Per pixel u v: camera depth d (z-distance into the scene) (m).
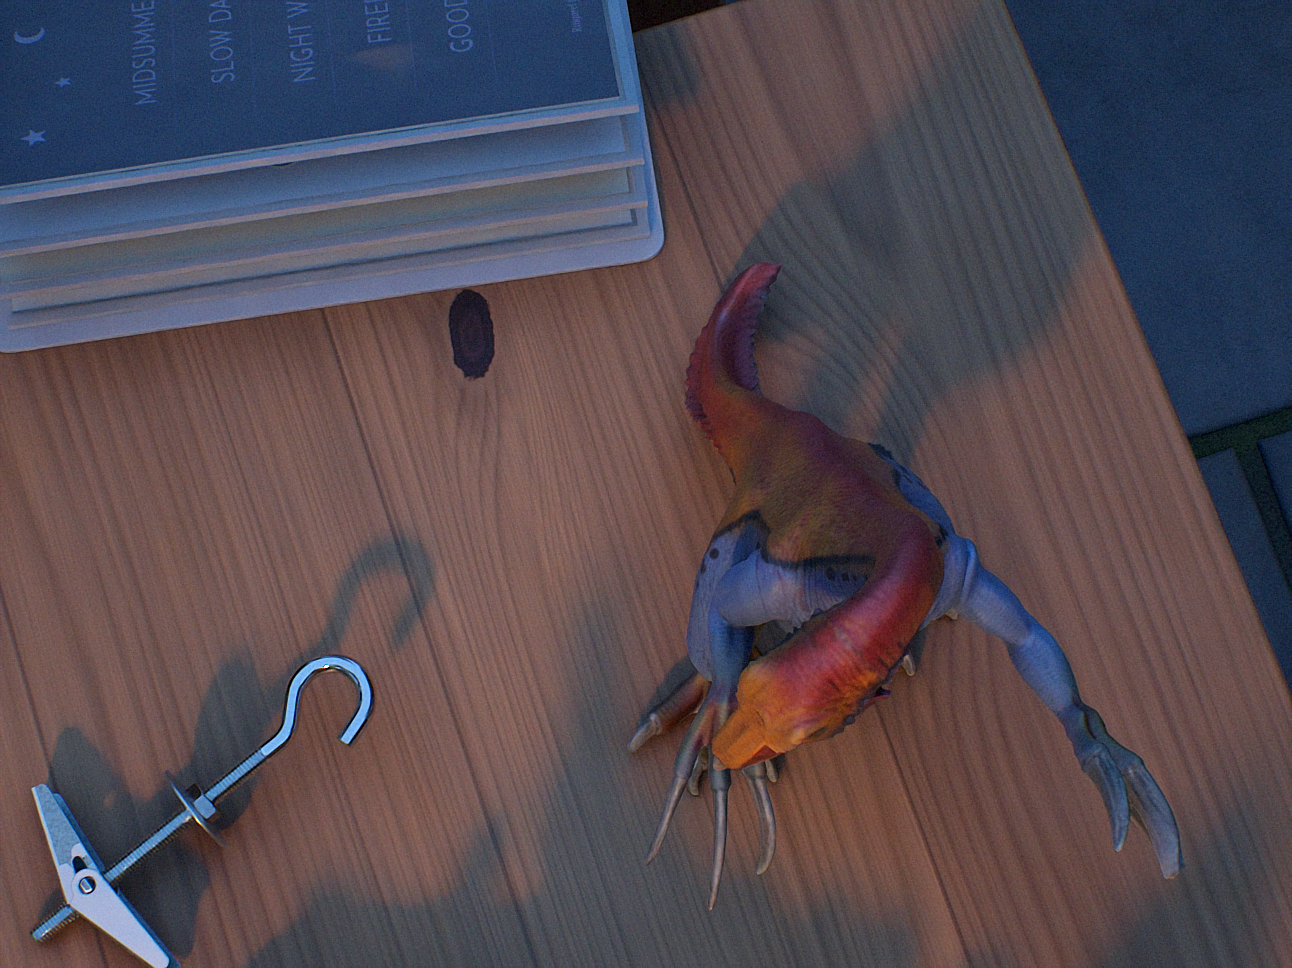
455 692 0.989
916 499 0.907
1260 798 0.972
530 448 1.014
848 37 1.058
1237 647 0.988
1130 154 1.864
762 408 0.952
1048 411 1.014
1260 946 0.958
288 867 0.973
